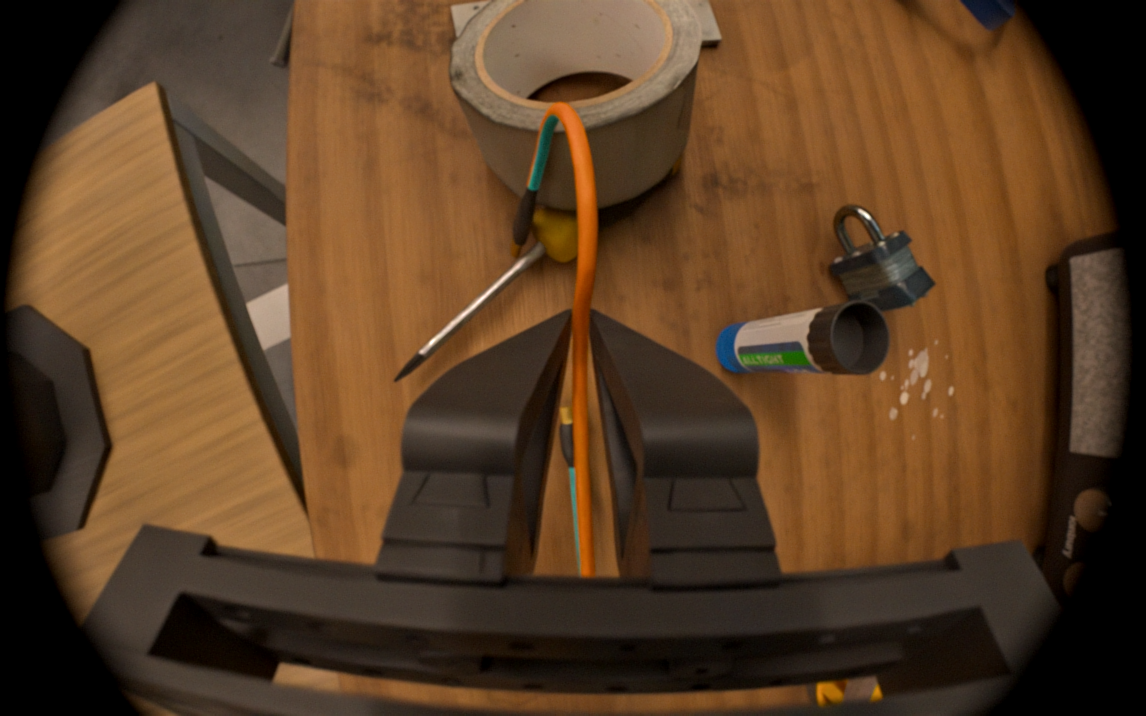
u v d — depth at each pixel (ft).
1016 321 0.873
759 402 0.785
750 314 0.791
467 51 0.582
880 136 0.848
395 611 0.188
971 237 0.866
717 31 0.794
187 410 1.058
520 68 0.691
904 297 0.674
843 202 0.827
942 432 0.832
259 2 3.545
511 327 0.741
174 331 1.063
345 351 0.708
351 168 0.723
